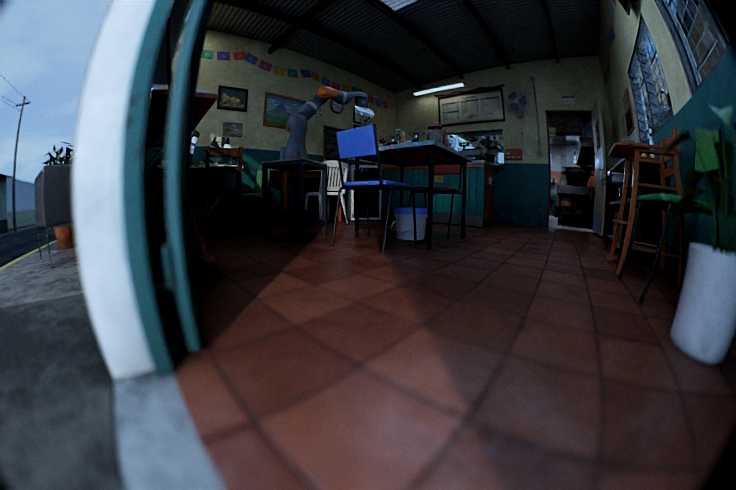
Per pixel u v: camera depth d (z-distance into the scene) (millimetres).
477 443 289
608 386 311
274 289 977
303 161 1930
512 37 2754
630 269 1072
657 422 155
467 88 4307
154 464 205
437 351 562
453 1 2254
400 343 607
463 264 1362
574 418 275
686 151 572
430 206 1711
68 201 1081
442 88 4549
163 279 1015
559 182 8666
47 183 881
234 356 523
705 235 440
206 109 1278
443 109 4772
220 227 3182
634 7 522
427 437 318
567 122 5795
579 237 2543
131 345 384
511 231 2946
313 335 645
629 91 1409
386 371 497
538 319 664
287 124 2080
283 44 3334
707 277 214
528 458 234
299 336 637
